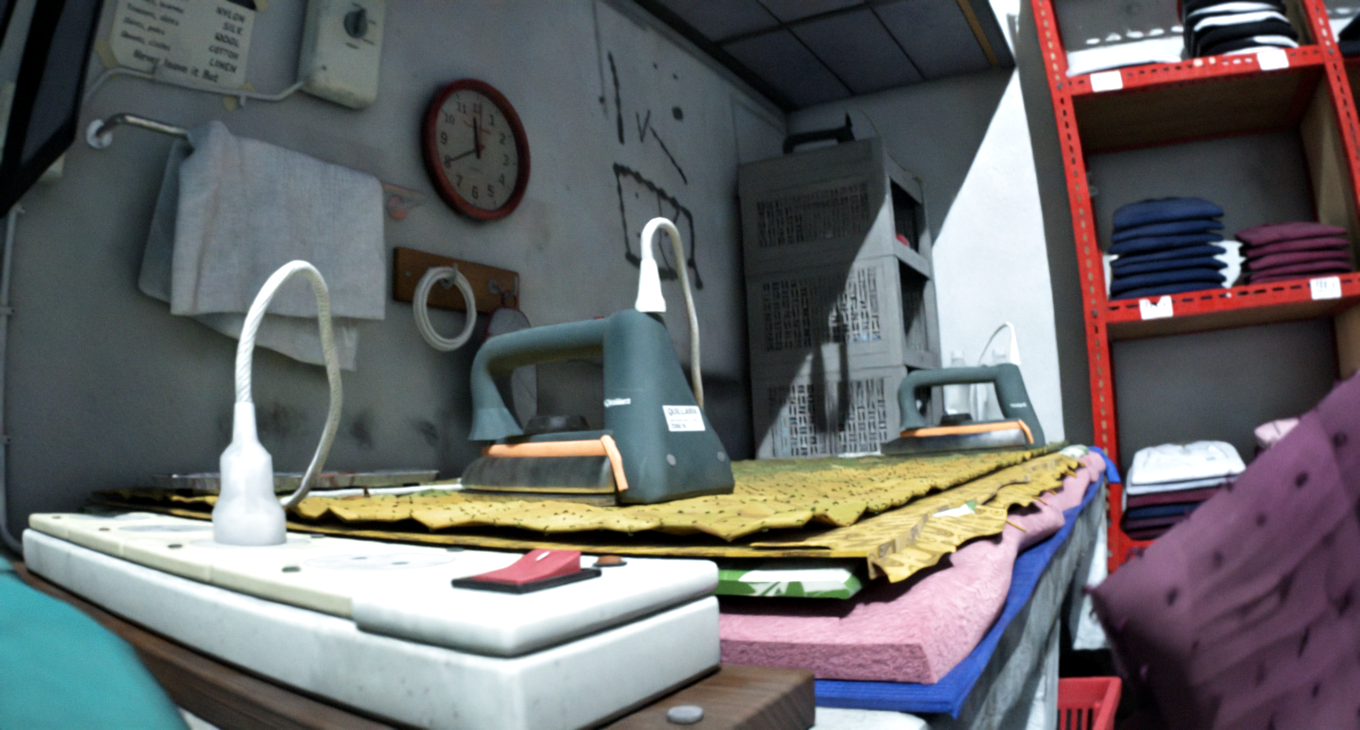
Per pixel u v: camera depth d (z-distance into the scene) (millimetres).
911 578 292
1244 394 1654
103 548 289
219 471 802
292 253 832
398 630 180
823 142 2250
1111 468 1341
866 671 251
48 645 92
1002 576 319
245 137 863
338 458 950
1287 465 99
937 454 1036
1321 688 86
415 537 379
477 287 1176
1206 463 1407
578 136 1447
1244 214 1676
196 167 708
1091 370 1450
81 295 673
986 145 2021
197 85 795
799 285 1782
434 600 182
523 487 508
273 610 209
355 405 982
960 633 265
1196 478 1381
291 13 921
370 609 185
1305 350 1581
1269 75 1316
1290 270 1299
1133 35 1830
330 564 238
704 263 1800
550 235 1355
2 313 583
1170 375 1753
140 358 730
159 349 752
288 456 886
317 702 198
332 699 193
